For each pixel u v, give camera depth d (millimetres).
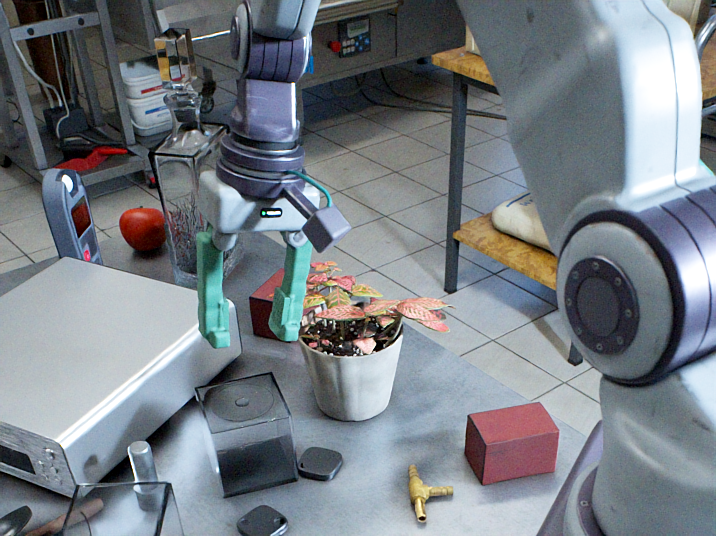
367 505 810
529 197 2665
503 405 920
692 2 2354
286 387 948
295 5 547
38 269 1147
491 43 396
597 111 357
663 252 352
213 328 721
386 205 3368
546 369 2551
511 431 806
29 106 3175
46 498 821
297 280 733
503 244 2654
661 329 363
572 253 386
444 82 4406
